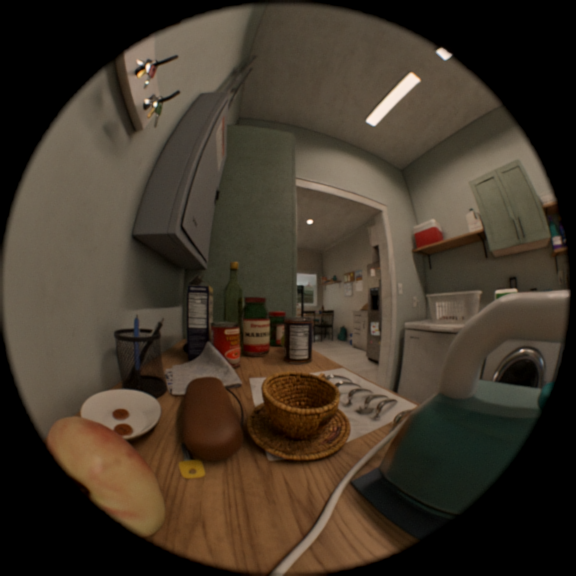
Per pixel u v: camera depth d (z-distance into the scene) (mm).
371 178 1653
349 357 3129
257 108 1182
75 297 110
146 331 237
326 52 434
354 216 3673
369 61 419
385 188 1705
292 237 758
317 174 1445
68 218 78
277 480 85
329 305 5882
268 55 506
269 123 1376
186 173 279
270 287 715
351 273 4683
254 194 729
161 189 263
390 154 1653
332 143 1563
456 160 960
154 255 362
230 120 934
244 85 853
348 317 4765
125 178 177
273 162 769
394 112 962
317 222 4146
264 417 178
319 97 1016
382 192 1675
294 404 189
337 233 4766
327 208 3437
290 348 416
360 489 63
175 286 536
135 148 167
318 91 938
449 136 881
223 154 562
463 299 925
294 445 128
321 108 1164
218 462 99
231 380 281
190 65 130
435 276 1600
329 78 752
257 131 764
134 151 168
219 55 194
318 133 1530
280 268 733
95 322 151
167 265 455
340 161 1551
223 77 374
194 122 286
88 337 130
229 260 680
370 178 1648
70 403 56
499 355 433
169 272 475
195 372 302
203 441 96
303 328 415
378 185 1672
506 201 429
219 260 670
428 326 1191
